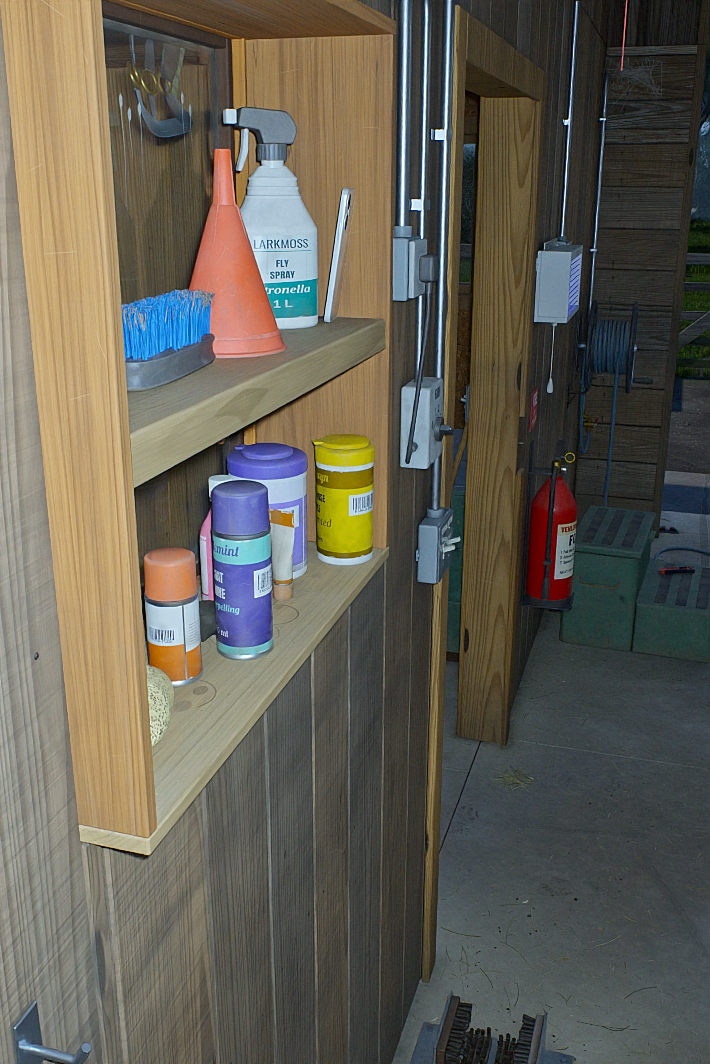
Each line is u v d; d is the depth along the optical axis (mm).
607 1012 2388
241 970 1258
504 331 3100
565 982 2478
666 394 5329
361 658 1659
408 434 1745
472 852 2960
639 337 5283
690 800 3211
